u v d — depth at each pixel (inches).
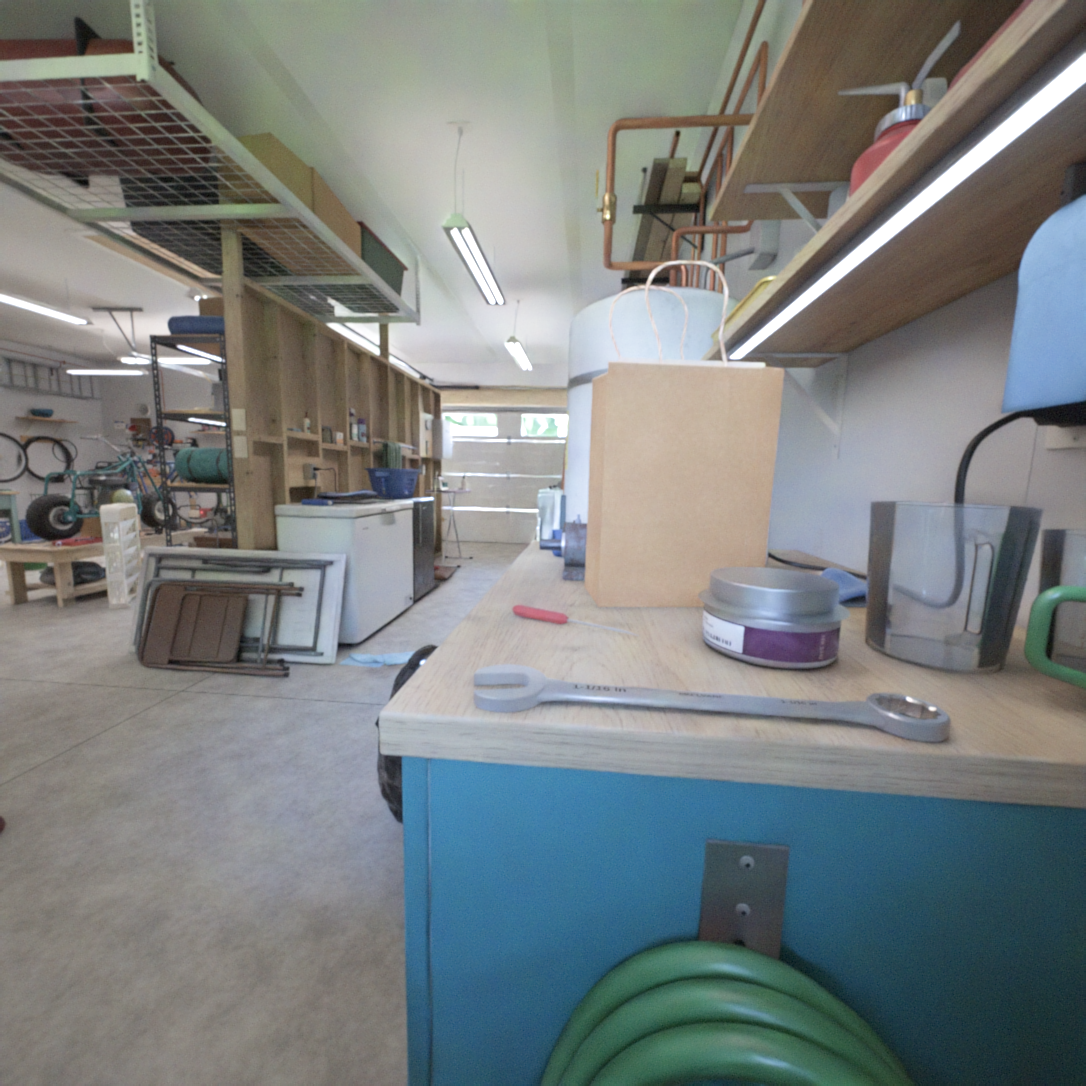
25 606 140.76
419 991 13.25
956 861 11.30
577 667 15.12
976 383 23.88
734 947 10.89
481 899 12.59
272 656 103.82
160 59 71.81
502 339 236.37
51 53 69.10
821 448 39.73
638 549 22.02
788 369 47.02
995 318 22.89
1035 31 10.39
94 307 203.77
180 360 235.49
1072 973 11.40
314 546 110.10
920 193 15.43
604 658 15.94
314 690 91.34
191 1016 36.48
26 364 271.15
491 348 253.37
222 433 302.07
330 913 45.28
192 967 40.07
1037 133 13.33
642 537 21.93
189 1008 37.02
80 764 66.93
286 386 123.97
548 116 89.59
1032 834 11.05
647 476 21.53
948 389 25.81
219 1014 36.66
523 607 20.27
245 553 107.57
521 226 129.21
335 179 110.49
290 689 91.51
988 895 11.34
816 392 40.98
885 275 22.58
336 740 74.50
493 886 12.50
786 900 11.82
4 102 70.49
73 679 93.48
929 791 10.98
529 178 108.34
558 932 12.51
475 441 291.95
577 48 75.26
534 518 294.85
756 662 15.50
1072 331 12.74
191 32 74.15
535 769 11.97
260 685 92.89
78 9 70.87
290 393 125.72
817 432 40.54
